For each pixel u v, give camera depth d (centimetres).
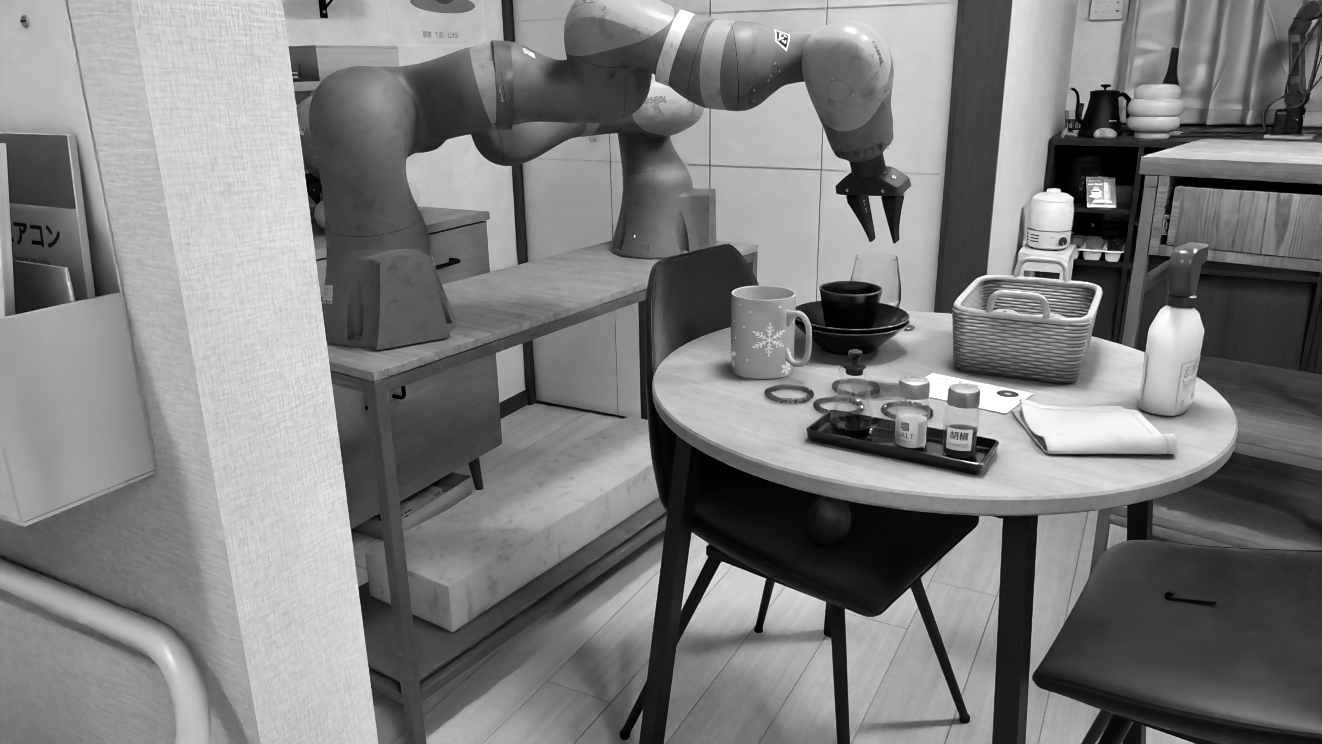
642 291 199.8
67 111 54.2
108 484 57.6
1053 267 291.0
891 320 153.2
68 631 72.6
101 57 51.8
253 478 60.4
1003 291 133.1
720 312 167.6
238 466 59.3
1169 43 357.0
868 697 180.6
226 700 64.4
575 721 175.2
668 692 151.4
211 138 54.6
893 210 149.4
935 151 250.3
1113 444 109.7
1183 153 184.0
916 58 246.1
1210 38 351.1
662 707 151.3
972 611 208.2
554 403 336.3
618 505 216.6
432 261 154.7
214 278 56.0
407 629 158.1
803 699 180.3
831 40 135.2
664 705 151.6
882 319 155.1
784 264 279.7
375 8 252.5
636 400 319.0
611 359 319.1
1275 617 124.6
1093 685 110.1
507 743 169.8
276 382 61.0
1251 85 343.9
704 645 197.5
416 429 236.2
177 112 52.5
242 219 57.2
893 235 152.9
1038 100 301.4
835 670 143.6
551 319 176.2
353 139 146.1
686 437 121.2
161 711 69.2
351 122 145.5
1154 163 179.3
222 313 56.8
